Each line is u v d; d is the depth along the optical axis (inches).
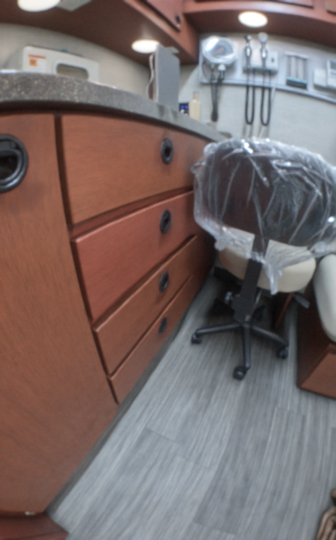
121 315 18.59
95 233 12.42
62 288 11.44
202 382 33.67
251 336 41.55
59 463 15.24
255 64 20.52
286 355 35.46
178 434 26.89
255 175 16.02
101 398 19.61
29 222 8.10
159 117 12.40
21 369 9.99
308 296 41.33
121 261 16.01
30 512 11.91
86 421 18.06
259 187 16.43
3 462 9.16
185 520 17.32
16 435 10.18
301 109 24.39
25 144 6.14
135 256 17.61
